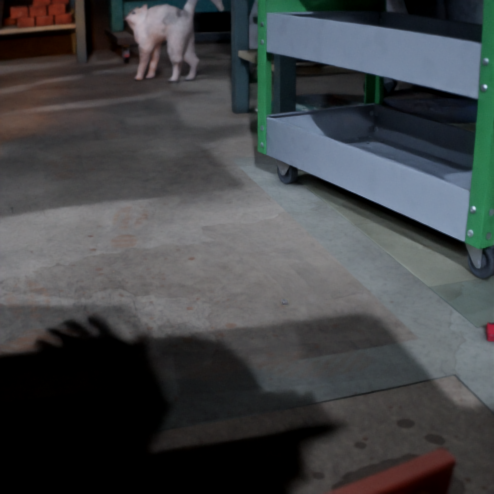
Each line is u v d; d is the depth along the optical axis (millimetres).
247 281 1199
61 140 2129
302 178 1742
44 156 1960
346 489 437
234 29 2343
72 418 836
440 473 458
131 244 1352
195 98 2728
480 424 817
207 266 1256
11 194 1645
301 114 1715
